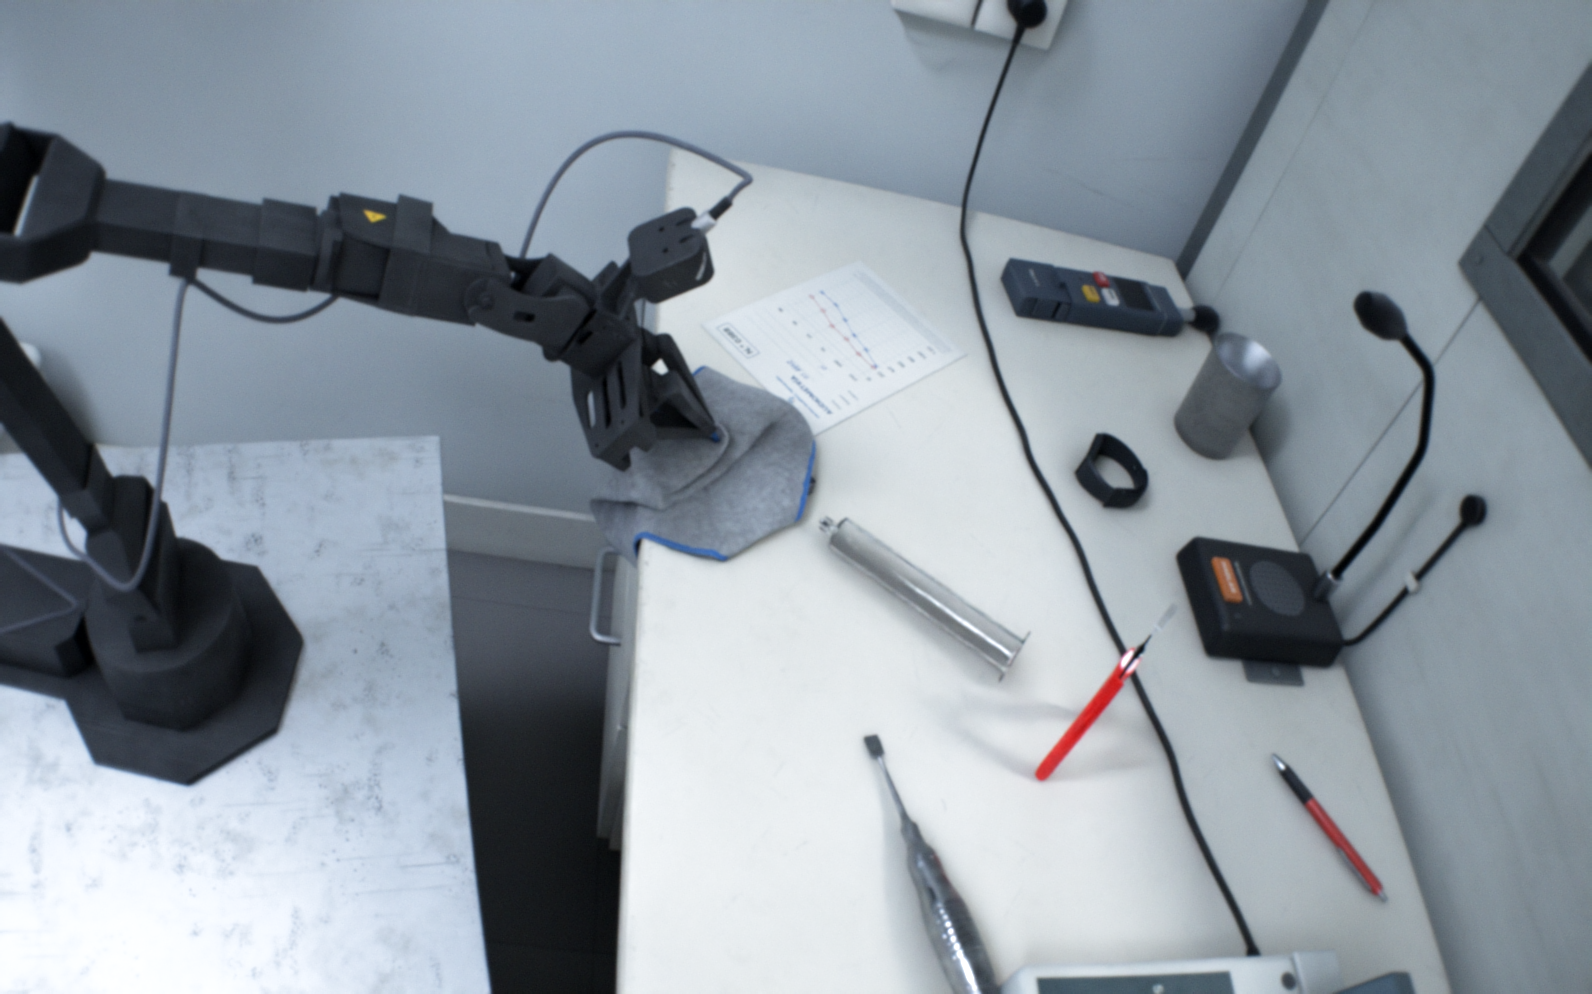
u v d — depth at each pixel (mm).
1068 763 722
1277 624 811
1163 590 854
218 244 534
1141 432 983
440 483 988
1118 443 932
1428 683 765
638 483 776
